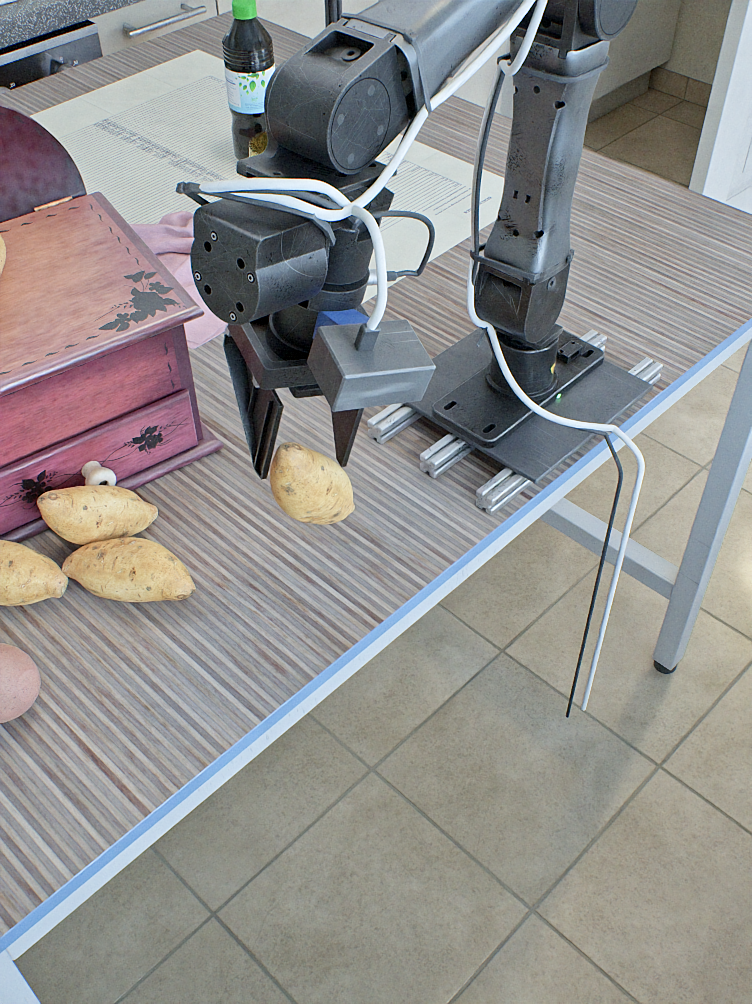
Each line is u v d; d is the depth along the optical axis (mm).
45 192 932
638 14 3097
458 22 636
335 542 914
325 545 912
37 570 843
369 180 638
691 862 1591
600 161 1397
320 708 1787
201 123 1480
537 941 1508
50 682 812
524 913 1537
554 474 974
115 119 1490
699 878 1573
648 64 3281
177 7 1863
